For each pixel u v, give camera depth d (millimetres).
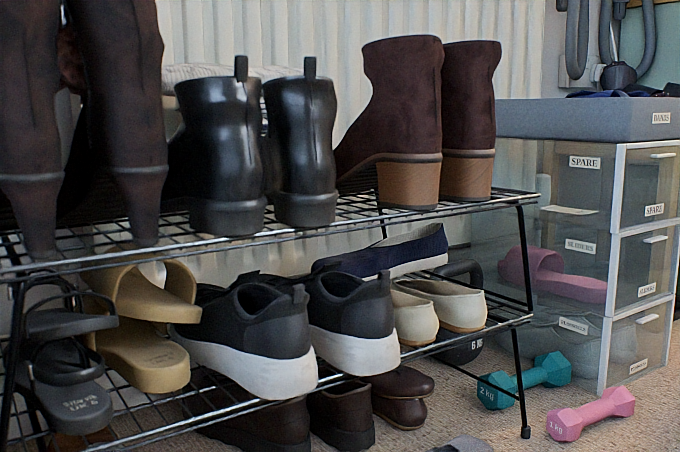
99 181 569
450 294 868
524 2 1283
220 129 554
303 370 620
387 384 954
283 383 612
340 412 879
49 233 492
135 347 697
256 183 566
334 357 693
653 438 909
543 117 1080
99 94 513
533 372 1047
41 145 465
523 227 828
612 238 991
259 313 617
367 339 667
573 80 1532
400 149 694
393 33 1103
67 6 504
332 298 684
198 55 905
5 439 495
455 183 763
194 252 559
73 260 498
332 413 892
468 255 1450
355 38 1058
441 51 674
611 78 1465
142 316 634
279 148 615
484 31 1235
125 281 730
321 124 594
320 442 915
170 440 924
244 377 639
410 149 687
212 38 921
